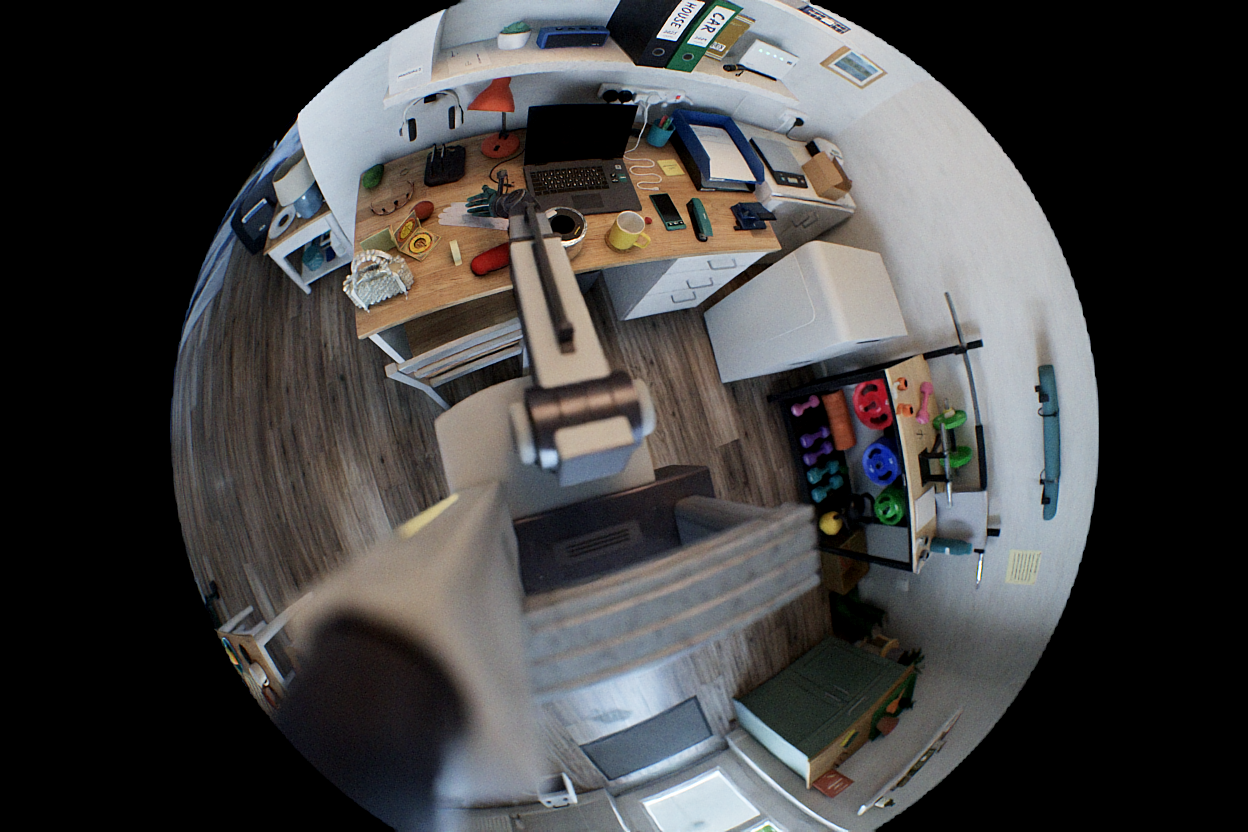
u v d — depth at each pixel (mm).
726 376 1804
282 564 1112
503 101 581
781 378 2050
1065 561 486
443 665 88
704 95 941
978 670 1017
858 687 1417
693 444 1834
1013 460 955
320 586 101
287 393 1200
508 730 96
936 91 388
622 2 374
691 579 358
